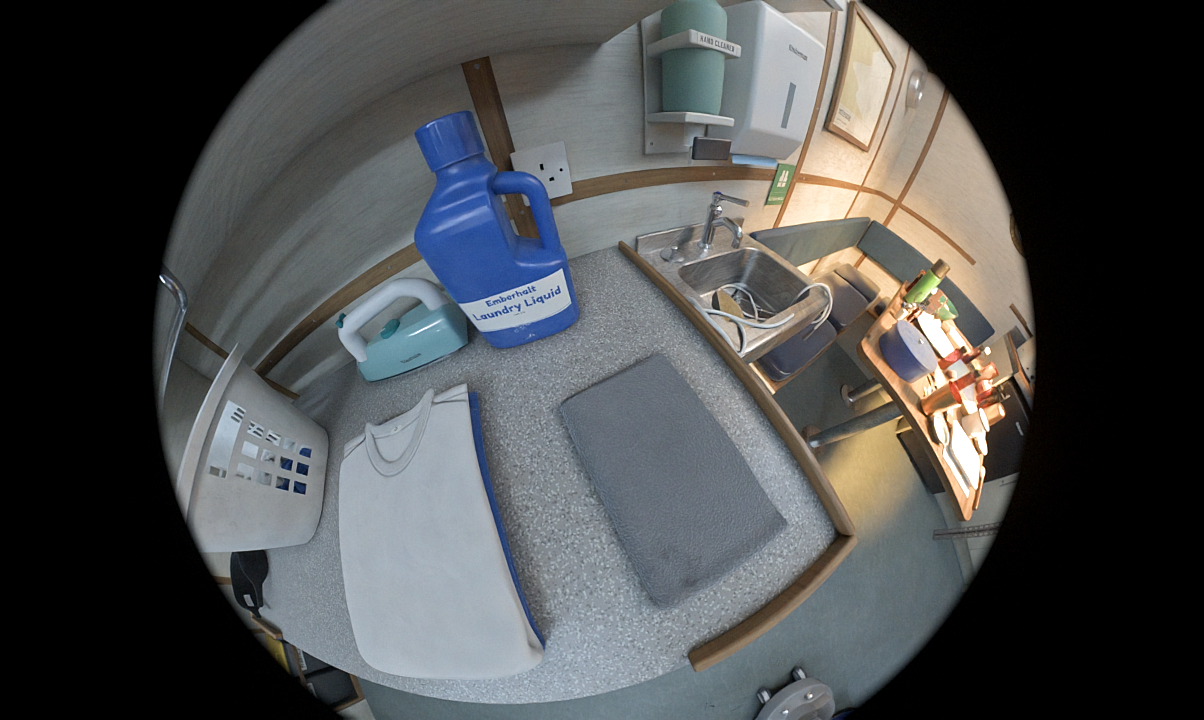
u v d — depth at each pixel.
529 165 0.251
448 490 0.179
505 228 0.191
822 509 0.140
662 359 0.255
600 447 0.205
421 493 0.179
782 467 0.178
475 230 0.168
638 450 0.199
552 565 0.158
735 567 0.121
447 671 0.066
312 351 0.298
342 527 0.141
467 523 0.159
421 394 0.291
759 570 0.126
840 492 0.671
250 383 0.114
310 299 0.235
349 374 0.346
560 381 0.278
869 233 0.810
